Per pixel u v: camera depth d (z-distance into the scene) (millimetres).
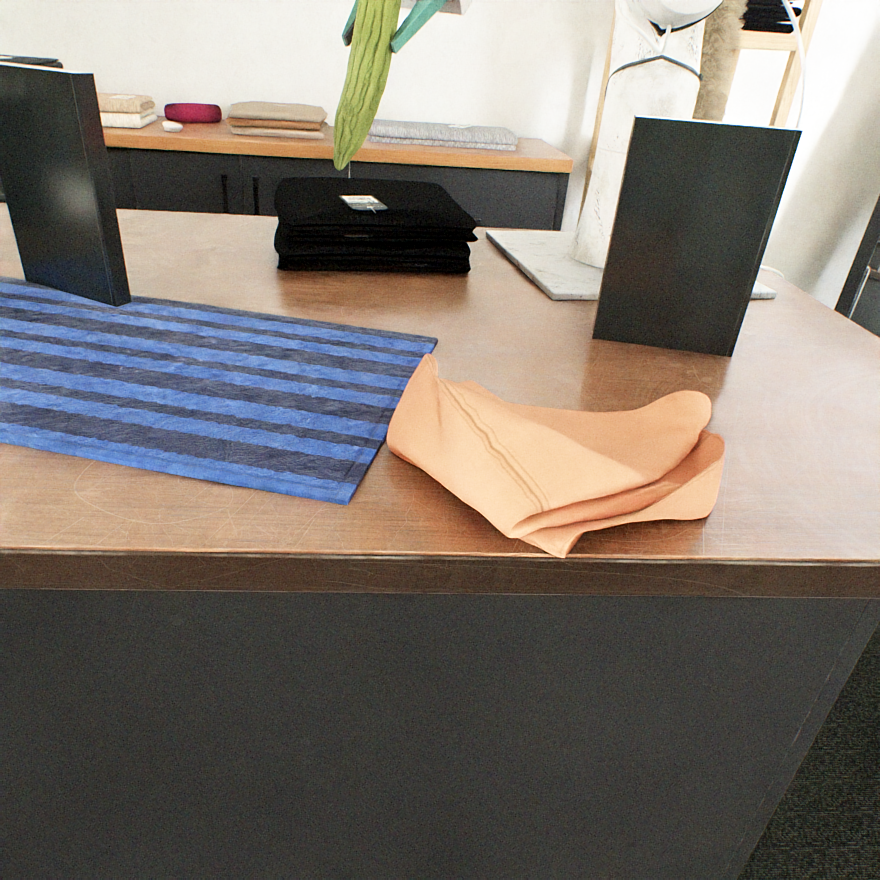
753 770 879
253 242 973
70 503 430
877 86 2265
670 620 730
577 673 766
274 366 613
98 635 700
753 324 802
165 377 581
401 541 418
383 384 595
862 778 1335
